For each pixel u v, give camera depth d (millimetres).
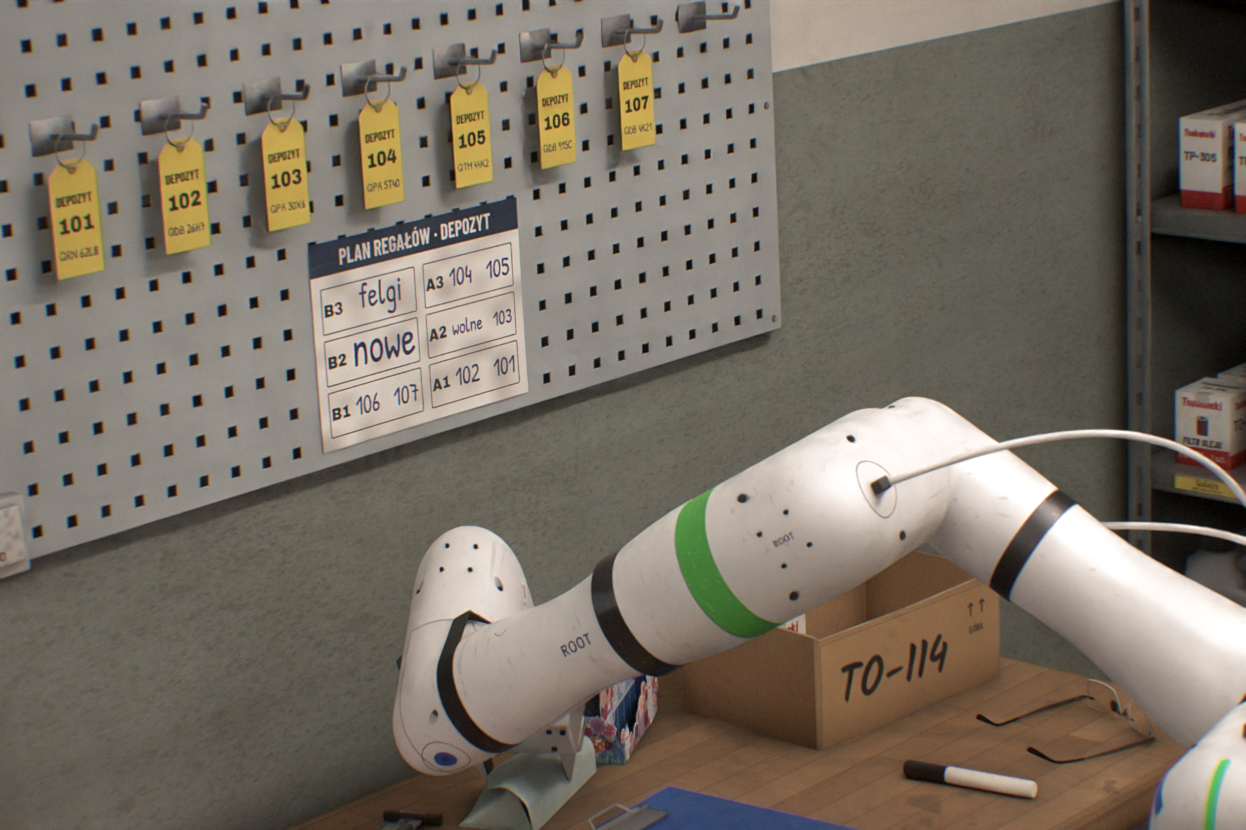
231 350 2677
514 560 2638
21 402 2533
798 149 3285
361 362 2798
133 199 2569
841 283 3376
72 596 2603
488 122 2848
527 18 2905
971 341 3585
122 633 2652
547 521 3057
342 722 2874
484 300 2912
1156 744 2911
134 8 2541
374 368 2812
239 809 2787
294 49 2712
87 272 2510
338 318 2768
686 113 3102
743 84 3166
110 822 2670
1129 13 3684
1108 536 2402
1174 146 3876
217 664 2742
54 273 2515
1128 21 3688
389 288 2813
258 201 2677
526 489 3027
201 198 2593
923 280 3494
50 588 2584
